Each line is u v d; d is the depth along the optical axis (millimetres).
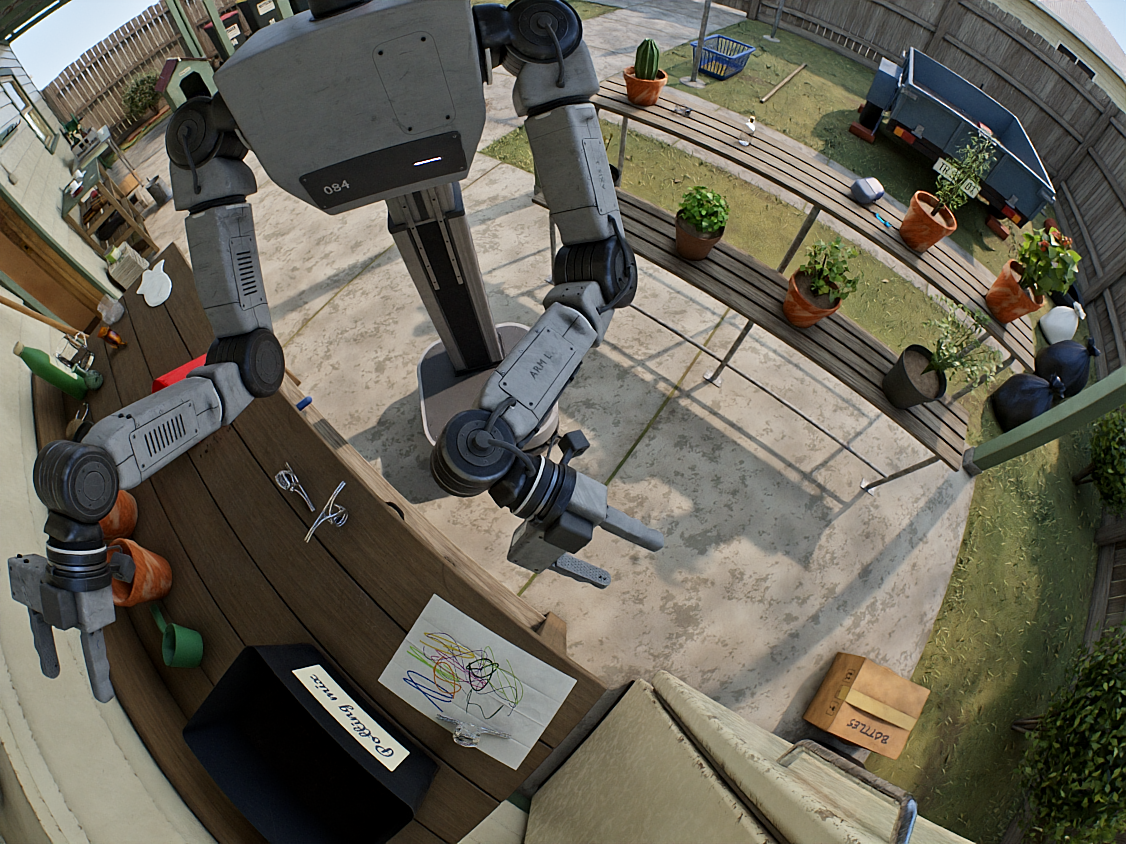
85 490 202
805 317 1124
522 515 371
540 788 927
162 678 444
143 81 3258
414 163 472
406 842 367
